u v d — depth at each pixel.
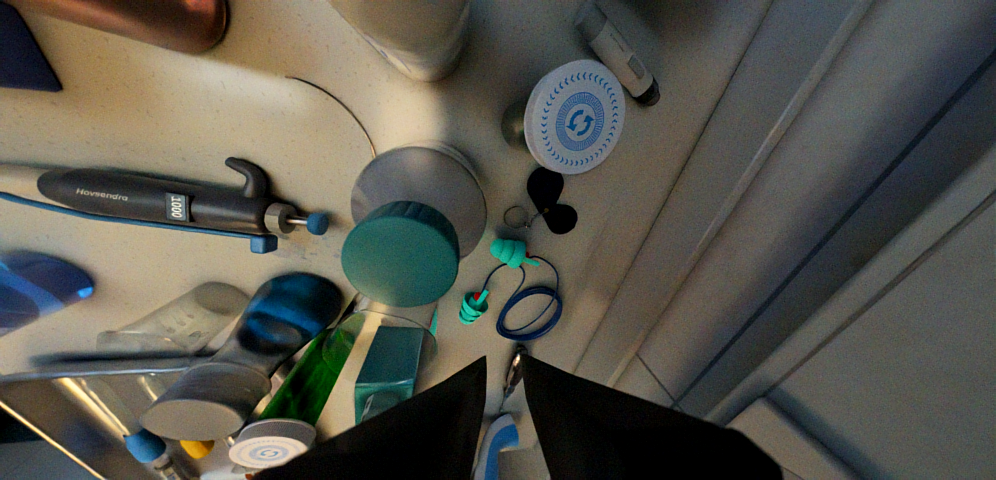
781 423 0.128
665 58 0.191
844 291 0.119
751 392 0.148
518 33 0.164
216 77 0.144
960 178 0.095
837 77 0.160
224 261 0.195
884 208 0.137
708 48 0.194
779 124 0.175
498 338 0.311
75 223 0.164
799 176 0.172
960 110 0.119
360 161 0.181
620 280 0.306
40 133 0.140
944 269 0.095
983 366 0.087
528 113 0.103
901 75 0.136
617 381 0.317
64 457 1.089
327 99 0.160
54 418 0.215
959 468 0.089
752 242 0.194
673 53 0.190
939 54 0.126
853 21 0.149
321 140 0.170
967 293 0.091
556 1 0.160
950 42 0.124
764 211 0.189
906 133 0.133
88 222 0.165
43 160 0.146
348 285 0.229
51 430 0.215
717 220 0.209
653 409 0.051
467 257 0.242
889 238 0.134
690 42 0.189
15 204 0.153
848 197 0.150
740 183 0.194
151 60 0.135
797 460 0.121
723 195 0.204
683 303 0.243
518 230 0.239
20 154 0.143
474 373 0.083
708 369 0.215
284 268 0.208
